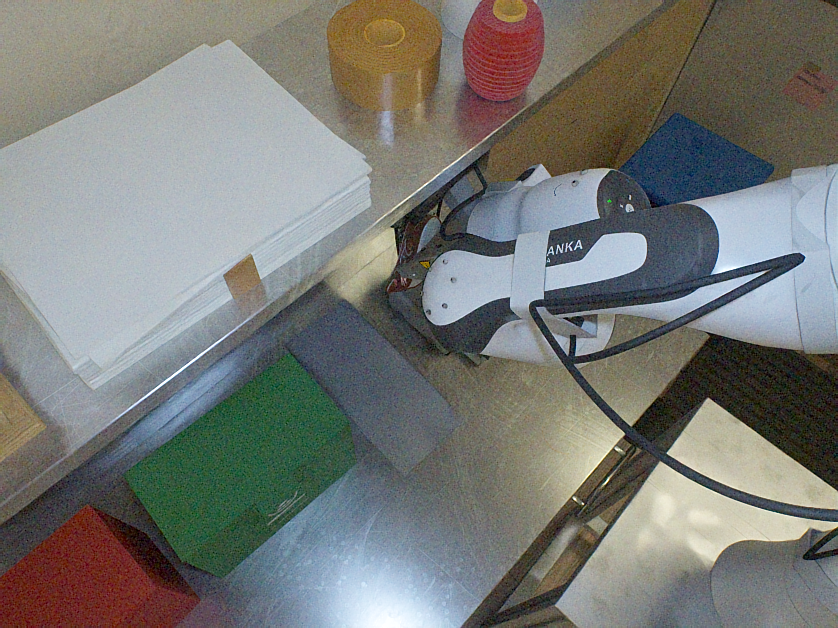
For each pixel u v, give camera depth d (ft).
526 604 3.435
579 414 3.030
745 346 6.385
